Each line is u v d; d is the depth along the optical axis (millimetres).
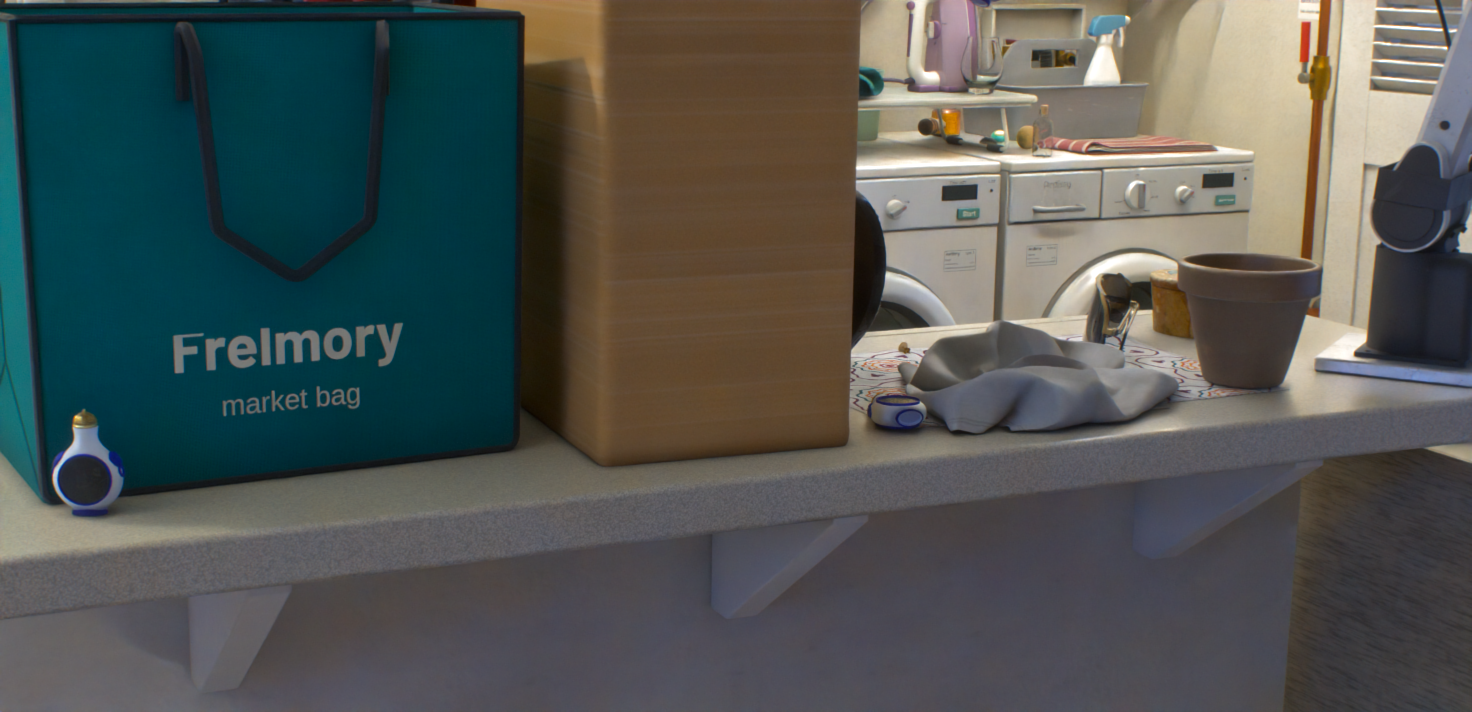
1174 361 1746
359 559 1255
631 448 1383
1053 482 1468
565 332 1435
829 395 1432
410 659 1599
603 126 1332
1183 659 1935
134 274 1267
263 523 1239
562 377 1449
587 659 1665
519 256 1391
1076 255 4075
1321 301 4044
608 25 1317
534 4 1451
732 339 1395
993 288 4007
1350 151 3940
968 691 1835
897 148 4174
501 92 1361
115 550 1191
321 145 1308
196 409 1304
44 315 1246
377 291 1347
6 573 1166
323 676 1571
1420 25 3859
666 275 1368
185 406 1300
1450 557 1855
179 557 1207
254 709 1553
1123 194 4086
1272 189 4468
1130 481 1498
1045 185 4003
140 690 1512
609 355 1363
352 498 1296
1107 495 1858
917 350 1779
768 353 1408
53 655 1479
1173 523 1822
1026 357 1599
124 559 1194
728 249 1381
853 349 1785
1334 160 3980
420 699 1609
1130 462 1494
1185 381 1669
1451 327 1693
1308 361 1759
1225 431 1526
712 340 1390
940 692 1822
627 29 1322
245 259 1300
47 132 1224
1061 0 4806
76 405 1267
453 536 1279
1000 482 1448
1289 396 1623
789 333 1411
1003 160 3987
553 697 1659
